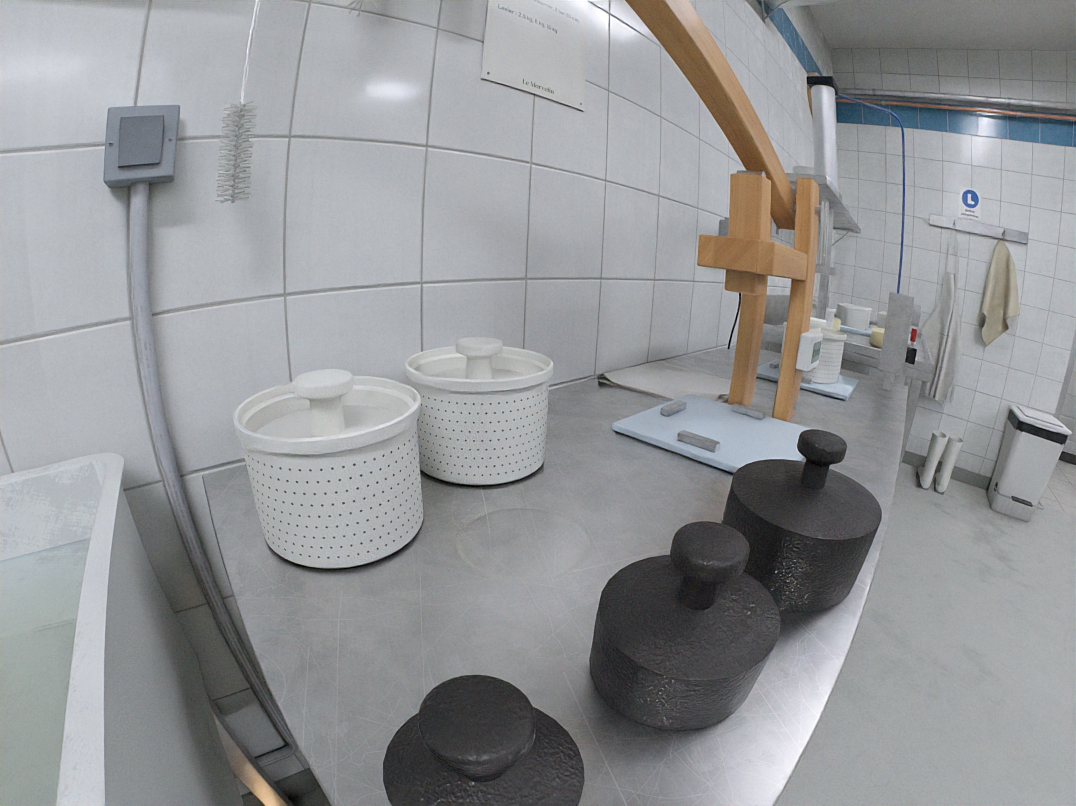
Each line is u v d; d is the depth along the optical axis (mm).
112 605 199
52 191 252
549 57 656
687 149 1018
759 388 929
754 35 1197
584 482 515
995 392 1826
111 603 198
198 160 366
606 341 958
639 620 227
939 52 1545
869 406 838
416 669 250
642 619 228
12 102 192
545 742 164
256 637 247
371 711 212
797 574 288
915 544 1525
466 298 690
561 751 161
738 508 333
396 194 562
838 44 1972
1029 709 618
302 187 469
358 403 455
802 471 337
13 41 172
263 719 557
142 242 332
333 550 328
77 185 271
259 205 438
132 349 367
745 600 236
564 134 735
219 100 356
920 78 1702
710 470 549
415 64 511
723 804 155
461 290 680
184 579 450
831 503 305
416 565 356
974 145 1598
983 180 1623
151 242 355
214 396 456
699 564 211
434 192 601
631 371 964
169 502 428
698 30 361
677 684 193
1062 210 1297
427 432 490
